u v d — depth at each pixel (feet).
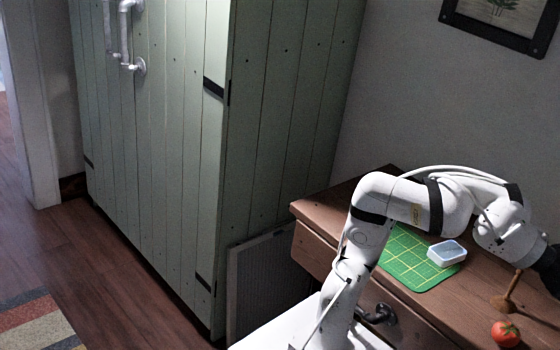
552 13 4.113
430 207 3.204
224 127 5.129
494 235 3.067
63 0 7.297
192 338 6.955
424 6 4.994
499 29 4.466
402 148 5.694
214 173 5.479
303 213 4.988
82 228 8.430
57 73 7.764
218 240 5.944
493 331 3.931
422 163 5.555
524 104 4.559
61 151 8.445
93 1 6.408
